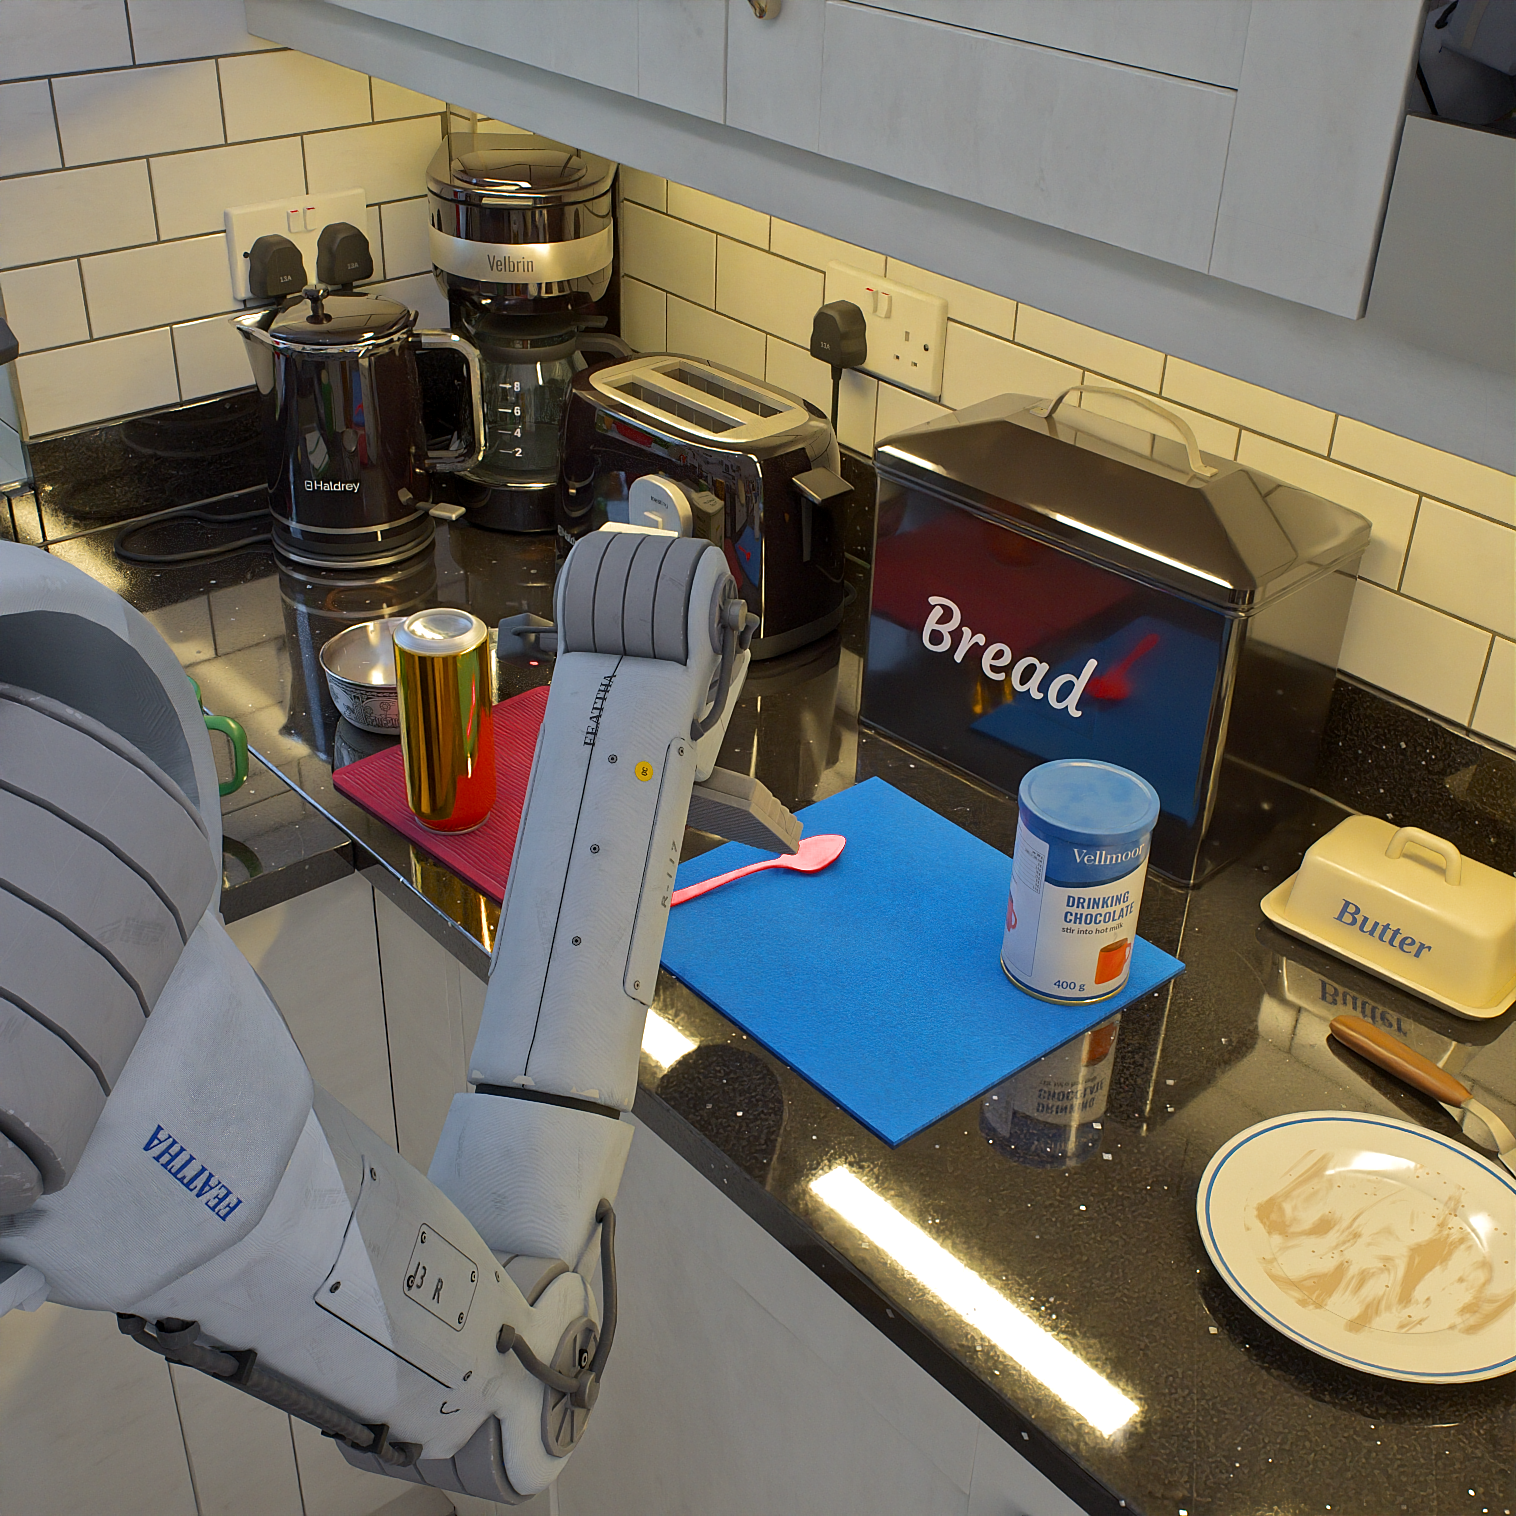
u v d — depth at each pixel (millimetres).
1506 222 816
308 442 1645
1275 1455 914
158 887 478
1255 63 884
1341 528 1271
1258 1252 1014
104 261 1676
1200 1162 1087
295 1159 566
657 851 871
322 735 1465
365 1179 613
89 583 483
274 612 1639
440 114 1836
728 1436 1267
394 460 1675
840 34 1084
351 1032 1458
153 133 1656
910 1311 985
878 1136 1098
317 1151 581
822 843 1336
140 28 1610
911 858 1338
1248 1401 941
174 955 493
